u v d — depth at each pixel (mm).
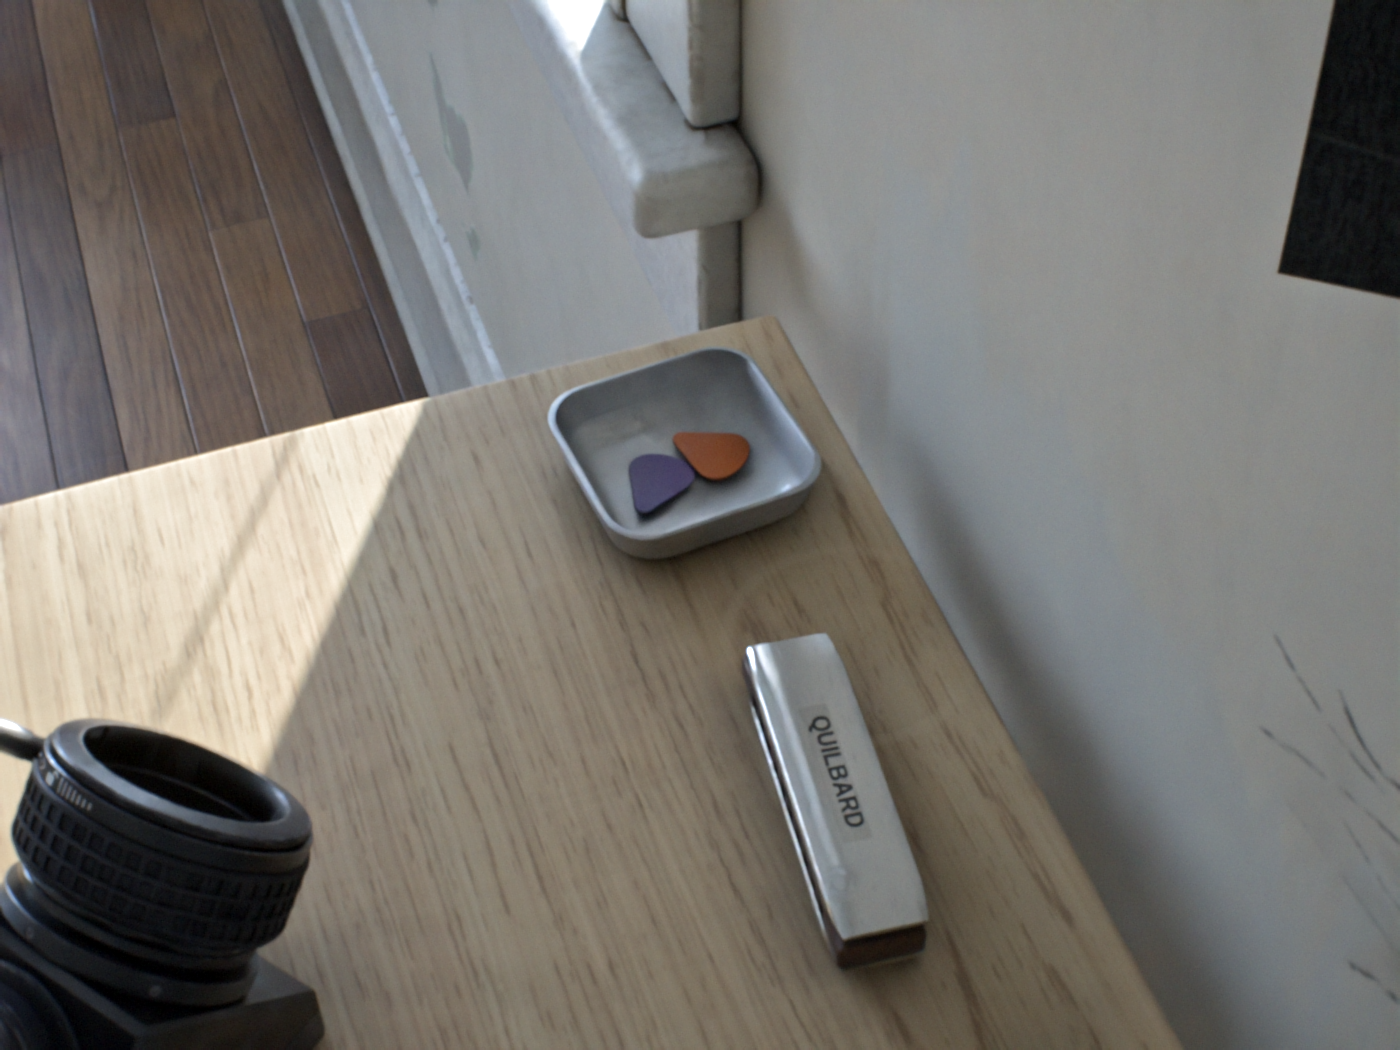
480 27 1270
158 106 2055
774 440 687
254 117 2039
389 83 1699
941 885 580
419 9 1471
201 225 1928
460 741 615
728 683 629
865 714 621
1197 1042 603
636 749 613
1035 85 554
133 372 1795
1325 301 443
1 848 589
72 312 1849
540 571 659
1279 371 469
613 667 633
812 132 736
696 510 673
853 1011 554
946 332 661
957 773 606
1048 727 659
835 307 759
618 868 585
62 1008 481
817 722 592
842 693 599
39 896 490
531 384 716
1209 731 549
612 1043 548
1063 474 601
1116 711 605
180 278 1878
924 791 602
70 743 497
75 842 480
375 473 688
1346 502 455
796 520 673
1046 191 565
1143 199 512
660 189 788
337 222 1927
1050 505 615
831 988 559
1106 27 507
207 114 2044
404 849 590
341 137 1989
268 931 502
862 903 553
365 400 1768
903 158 659
